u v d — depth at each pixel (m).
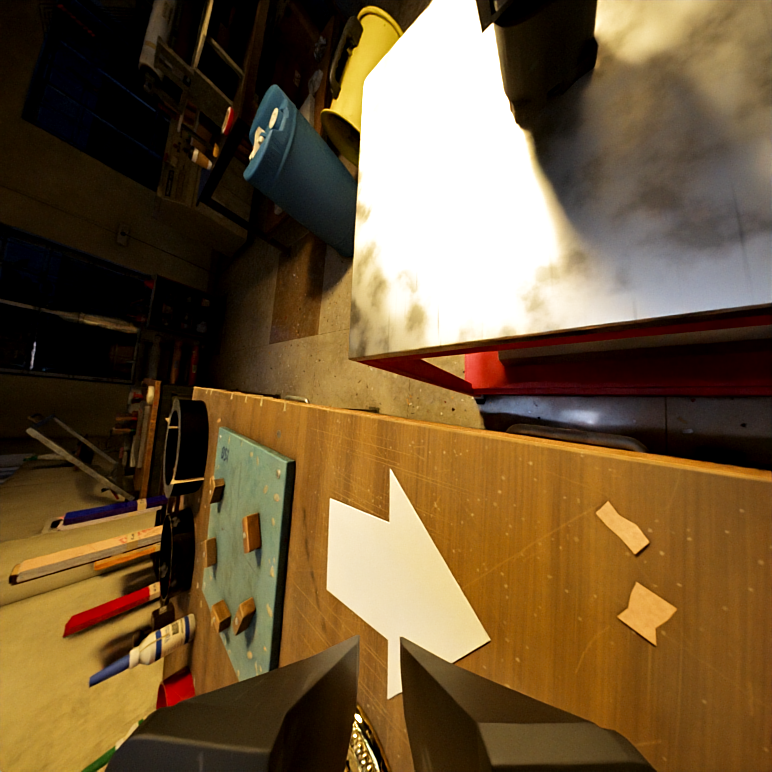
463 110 0.216
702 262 0.113
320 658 0.066
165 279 3.012
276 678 0.051
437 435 0.147
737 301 0.104
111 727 0.478
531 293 0.164
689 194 0.118
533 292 0.164
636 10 0.138
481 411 0.849
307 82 1.647
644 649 0.082
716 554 0.074
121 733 0.472
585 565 0.096
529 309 0.164
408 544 0.151
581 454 0.101
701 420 0.517
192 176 2.218
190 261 3.462
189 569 0.450
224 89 1.339
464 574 0.127
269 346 2.105
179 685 0.390
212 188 1.418
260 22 1.081
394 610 0.152
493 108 0.197
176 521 0.470
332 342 1.487
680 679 0.076
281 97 0.883
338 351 1.437
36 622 0.658
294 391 1.732
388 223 0.267
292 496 0.247
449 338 0.202
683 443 0.532
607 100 0.145
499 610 0.114
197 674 0.388
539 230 0.165
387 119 0.288
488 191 0.193
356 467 0.190
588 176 0.148
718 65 0.113
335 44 1.481
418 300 0.228
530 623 0.106
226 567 0.317
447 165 0.222
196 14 1.007
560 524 0.103
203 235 2.614
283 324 1.967
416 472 0.154
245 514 0.293
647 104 0.132
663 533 0.083
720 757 0.068
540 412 0.731
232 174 2.497
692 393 0.416
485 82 0.204
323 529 0.209
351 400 1.314
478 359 0.673
